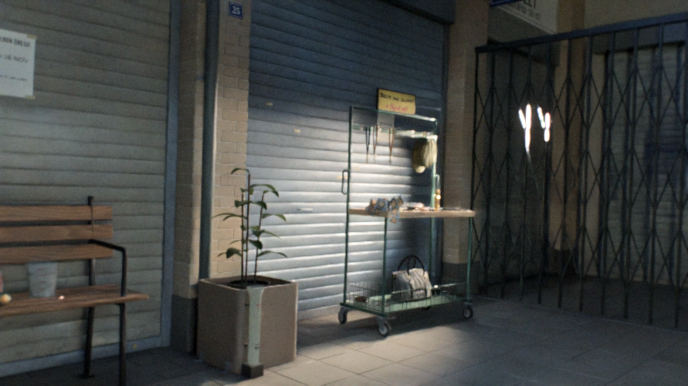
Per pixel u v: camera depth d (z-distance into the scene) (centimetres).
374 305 388.9
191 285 320.9
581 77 696.5
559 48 677.8
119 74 308.9
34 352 282.5
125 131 312.7
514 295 533.9
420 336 373.3
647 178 643.3
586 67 694.9
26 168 277.7
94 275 274.0
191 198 320.4
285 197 394.1
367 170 453.5
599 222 681.3
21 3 273.6
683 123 407.8
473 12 520.2
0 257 245.9
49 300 237.6
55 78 286.0
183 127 327.5
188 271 321.3
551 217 684.7
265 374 288.4
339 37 427.9
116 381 271.2
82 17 294.0
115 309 311.0
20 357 278.1
